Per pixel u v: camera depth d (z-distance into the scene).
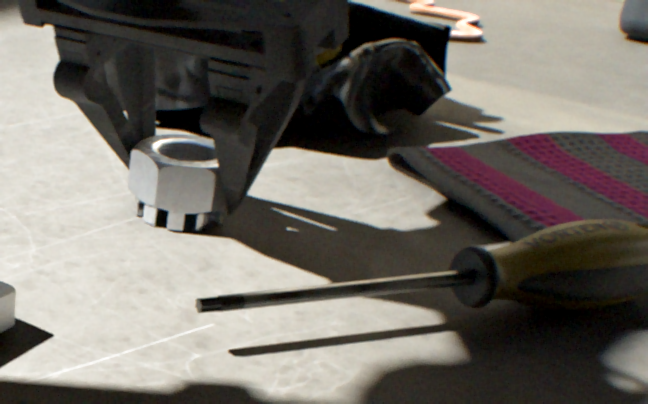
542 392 0.359
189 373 0.358
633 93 0.735
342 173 0.551
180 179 0.454
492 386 0.361
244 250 0.454
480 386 0.360
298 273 0.435
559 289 0.395
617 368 0.377
